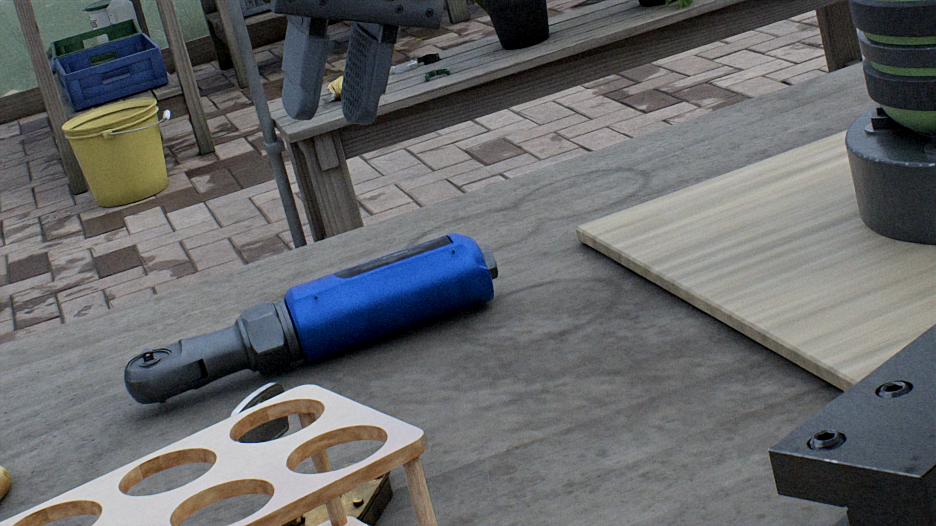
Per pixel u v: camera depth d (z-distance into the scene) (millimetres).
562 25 3651
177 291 1244
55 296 4357
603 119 4677
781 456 633
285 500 645
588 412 870
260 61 6807
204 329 1147
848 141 995
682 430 823
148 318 1200
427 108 3424
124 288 4263
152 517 659
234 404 1002
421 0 983
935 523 592
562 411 880
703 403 847
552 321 1005
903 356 683
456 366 974
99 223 4953
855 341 842
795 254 976
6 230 5151
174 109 5435
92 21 6593
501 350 981
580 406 880
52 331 1225
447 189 4402
